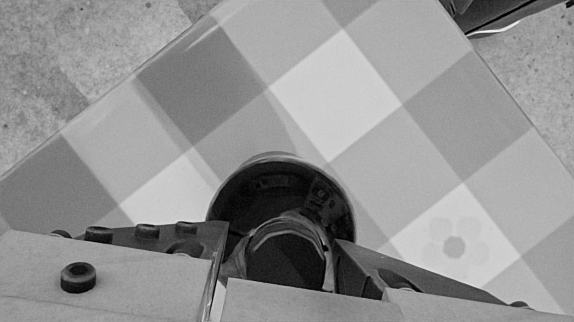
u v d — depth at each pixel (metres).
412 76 0.303
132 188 0.302
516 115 0.305
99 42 1.041
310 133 0.303
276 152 0.275
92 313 0.079
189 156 0.302
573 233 0.307
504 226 0.306
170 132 0.301
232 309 0.070
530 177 0.306
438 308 0.097
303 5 0.301
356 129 0.303
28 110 1.042
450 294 0.111
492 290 0.307
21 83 1.040
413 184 0.305
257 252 0.138
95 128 0.301
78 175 0.301
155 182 0.302
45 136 1.044
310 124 0.303
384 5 0.302
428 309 0.097
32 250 0.093
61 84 1.042
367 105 0.303
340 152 0.304
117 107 0.301
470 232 0.306
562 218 0.307
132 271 0.092
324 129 0.303
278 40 0.301
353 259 0.134
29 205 0.301
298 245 0.138
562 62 1.059
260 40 0.301
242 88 0.302
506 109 0.305
